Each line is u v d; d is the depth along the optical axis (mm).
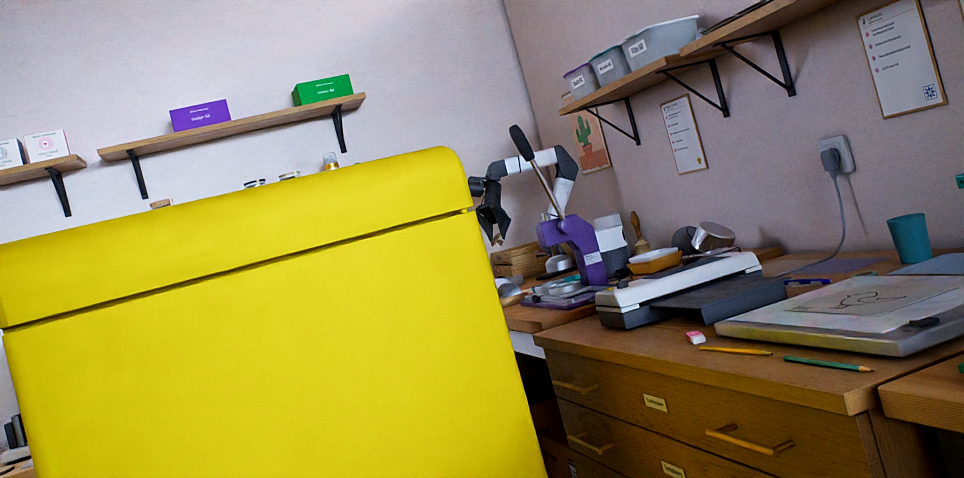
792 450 1090
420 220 1588
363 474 1432
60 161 2815
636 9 2533
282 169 3202
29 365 1263
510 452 1540
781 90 2010
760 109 2101
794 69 1950
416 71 3375
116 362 1309
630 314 1649
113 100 3065
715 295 1565
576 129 3121
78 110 3031
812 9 1783
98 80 3058
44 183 2981
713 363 1231
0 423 2878
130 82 3086
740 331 1315
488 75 3454
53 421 1265
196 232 1383
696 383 1285
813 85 1904
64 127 3014
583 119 3046
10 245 1304
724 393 1215
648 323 1678
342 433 1428
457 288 1545
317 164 3239
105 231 1344
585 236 2179
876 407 964
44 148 2854
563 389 1853
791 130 2011
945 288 1185
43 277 1287
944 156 1617
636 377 1483
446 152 1594
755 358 1197
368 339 1468
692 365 1257
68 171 3005
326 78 3101
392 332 1486
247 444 1367
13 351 1261
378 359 1470
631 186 2836
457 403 1514
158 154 3090
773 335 1236
